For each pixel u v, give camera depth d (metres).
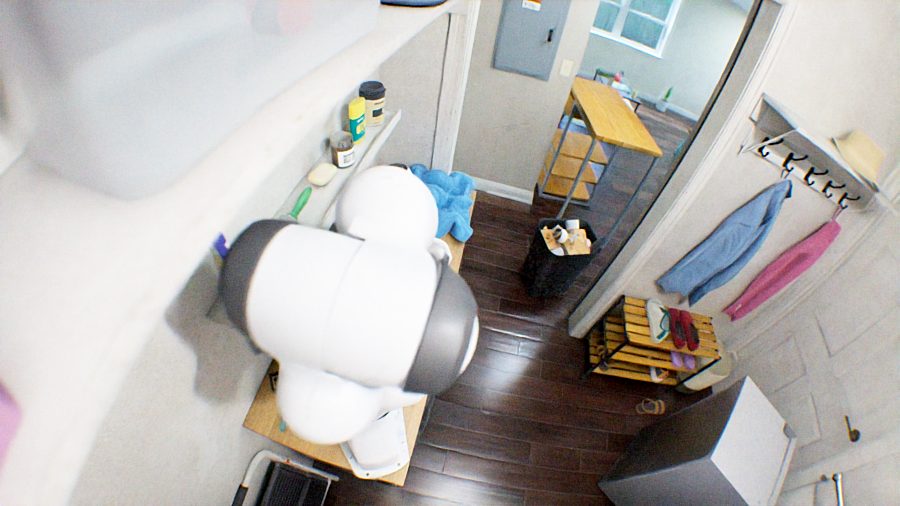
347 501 1.332
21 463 0.050
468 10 0.895
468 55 1.050
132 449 0.360
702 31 4.116
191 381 0.523
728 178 1.041
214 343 0.588
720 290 1.468
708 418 1.060
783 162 0.879
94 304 0.103
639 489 1.171
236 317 0.230
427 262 0.269
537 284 2.099
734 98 0.847
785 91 0.721
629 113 2.193
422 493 1.402
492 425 1.663
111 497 0.293
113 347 0.097
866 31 0.396
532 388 1.819
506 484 1.459
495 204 2.809
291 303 0.219
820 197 0.900
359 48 0.307
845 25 0.439
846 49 0.487
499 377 1.850
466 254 2.422
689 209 1.201
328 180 0.807
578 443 1.614
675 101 5.214
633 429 1.668
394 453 0.691
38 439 0.060
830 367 0.924
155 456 0.415
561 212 2.341
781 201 0.905
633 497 1.222
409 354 0.226
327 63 0.275
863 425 0.605
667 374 1.666
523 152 2.549
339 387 0.262
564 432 1.655
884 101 0.487
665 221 1.267
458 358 0.232
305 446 0.723
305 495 1.014
